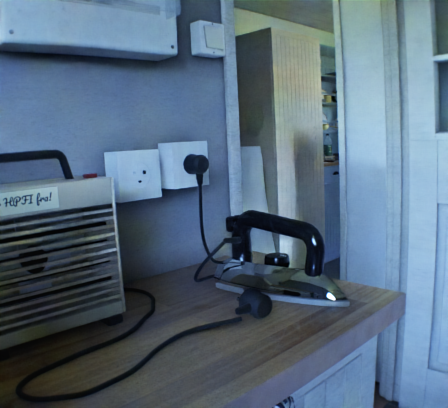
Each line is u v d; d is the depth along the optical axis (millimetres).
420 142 1498
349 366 628
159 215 816
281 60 3163
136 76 758
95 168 719
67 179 577
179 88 825
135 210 779
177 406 393
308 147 3456
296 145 3348
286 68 3206
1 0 532
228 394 411
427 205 1511
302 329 550
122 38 664
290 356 481
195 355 495
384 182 1774
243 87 3331
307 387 554
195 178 815
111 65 723
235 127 918
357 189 1870
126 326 584
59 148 672
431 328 1559
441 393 1544
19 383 422
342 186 1908
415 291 1583
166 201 825
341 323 560
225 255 942
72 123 684
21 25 554
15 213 490
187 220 863
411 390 1635
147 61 771
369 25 1712
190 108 847
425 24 1413
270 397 437
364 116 1796
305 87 3380
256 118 3282
